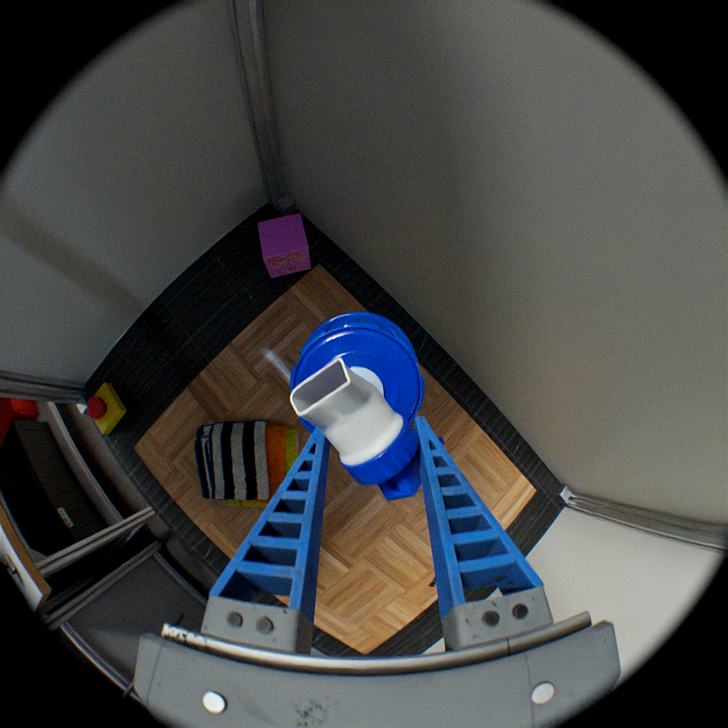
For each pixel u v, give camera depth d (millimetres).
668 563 210
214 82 234
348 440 109
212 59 198
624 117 84
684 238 103
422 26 118
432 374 536
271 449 462
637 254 147
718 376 123
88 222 254
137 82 156
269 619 56
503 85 129
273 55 220
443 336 508
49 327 294
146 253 395
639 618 183
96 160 198
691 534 192
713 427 143
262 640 50
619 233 150
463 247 307
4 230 136
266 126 349
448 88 160
